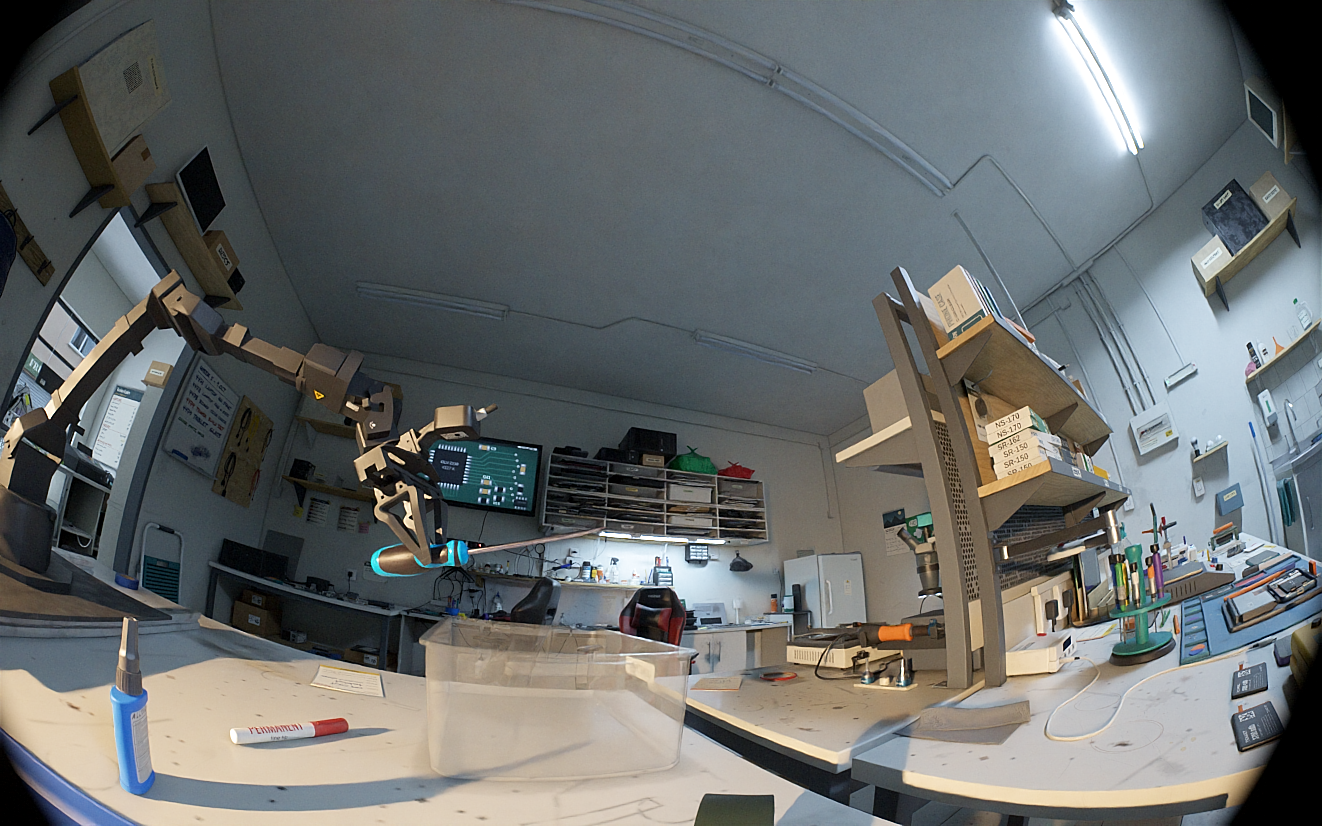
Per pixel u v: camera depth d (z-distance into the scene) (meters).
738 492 4.048
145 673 0.147
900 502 3.583
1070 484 0.506
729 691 0.716
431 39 1.132
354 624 2.399
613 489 3.412
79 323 1.375
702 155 1.760
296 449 2.739
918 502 3.366
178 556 1.336
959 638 0.477
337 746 0.227
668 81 1.412
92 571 0.239
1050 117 1.048
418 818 0.163
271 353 0.351
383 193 1.858
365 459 0.336
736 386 3.823
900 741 0.320
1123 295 1.516
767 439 4.478
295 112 1.256
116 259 1.550
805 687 0.684
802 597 3.417
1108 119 0.844
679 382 3.788
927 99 1.258
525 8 1.077
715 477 3.640
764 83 1.378
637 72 1.376
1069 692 0.249
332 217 1.941
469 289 2.659
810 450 4.644
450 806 0.192
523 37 1.198
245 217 1.616
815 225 2.094
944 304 0.690
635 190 1.971
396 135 1.545
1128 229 1.354
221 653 0.313
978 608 0.505
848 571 3.352
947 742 0.276
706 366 3.527
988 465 0.619
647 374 3.675
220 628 0.413
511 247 2.329
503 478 3.256
